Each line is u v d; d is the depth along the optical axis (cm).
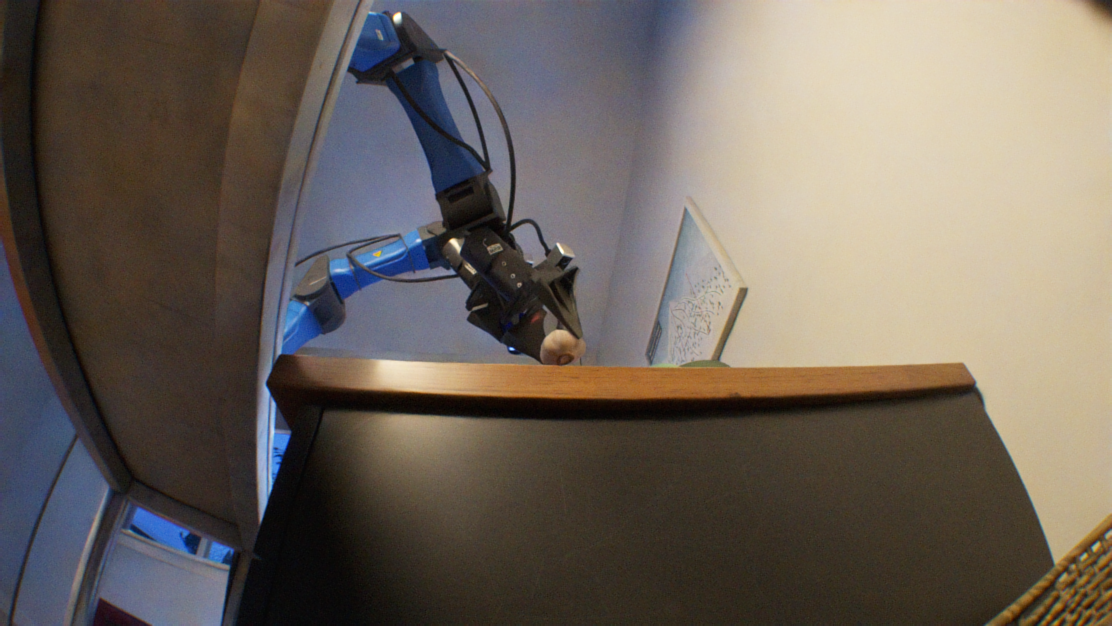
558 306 54.6
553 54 161.9
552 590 20.9
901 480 25.2
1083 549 11.5
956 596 17.4
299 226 26.3
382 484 24.9
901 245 45.7
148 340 31.9
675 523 23.9
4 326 155.1
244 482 40.8
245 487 41.6
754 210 87.0
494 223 63.8
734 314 95.1
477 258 60.8
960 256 35.5
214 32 16.9
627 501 25.0
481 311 76.6
